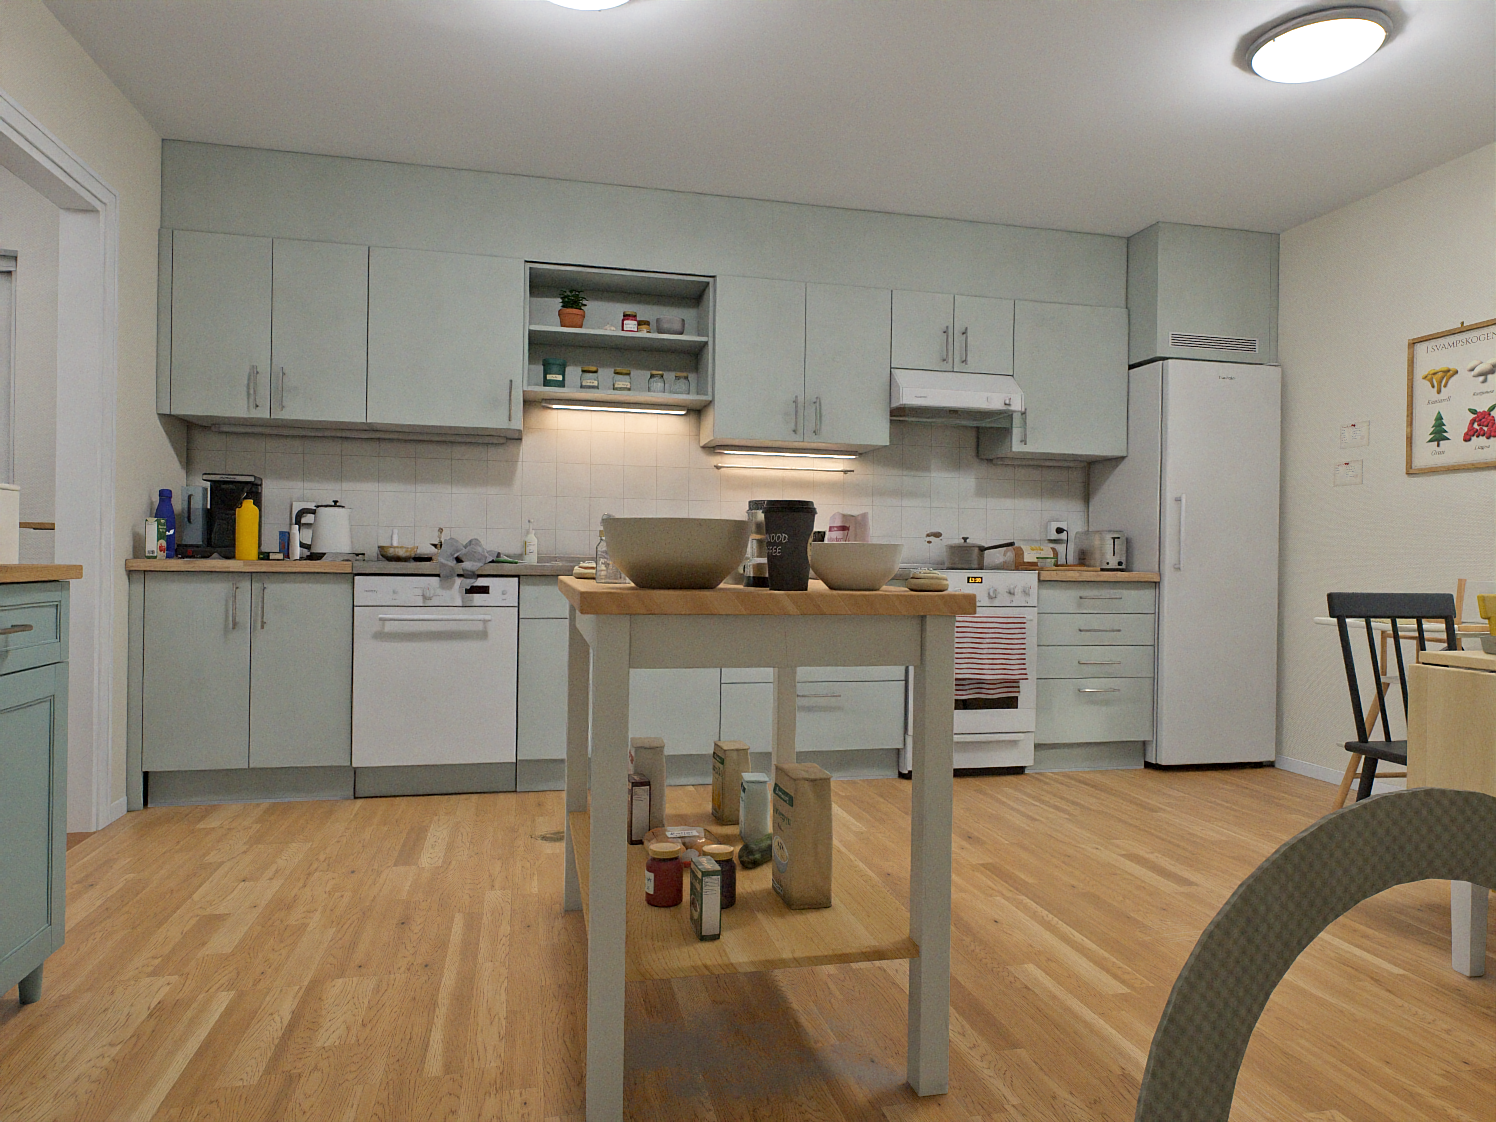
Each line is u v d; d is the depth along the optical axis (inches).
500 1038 73.36
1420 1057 72.64
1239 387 172.46
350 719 141.53
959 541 187.68
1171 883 111.48
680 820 97.42
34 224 152.03
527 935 93.32
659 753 93.71
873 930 69.23
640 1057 70.89
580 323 163.34
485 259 154.22
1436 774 86.80
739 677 154.74
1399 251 153.77
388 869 112.15
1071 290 178.79
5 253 153.30
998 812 141.96
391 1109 63.78
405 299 151.51
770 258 165.74
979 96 127.66
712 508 176.57
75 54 117.01
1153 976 86.21
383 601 141.51
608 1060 61.36
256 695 138.64
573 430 170.83
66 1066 68.45
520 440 168.77
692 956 64.23
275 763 139.26
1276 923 8.80
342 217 150.16
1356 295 161.66
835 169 152.25
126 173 132.20
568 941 92.02
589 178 157.41
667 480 174.67
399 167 152.02
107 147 126.18
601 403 168.13
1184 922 99.37
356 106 133.27
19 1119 62.02
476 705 144.72
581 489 171.20
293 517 159.21
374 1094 65.51
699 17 110.02
